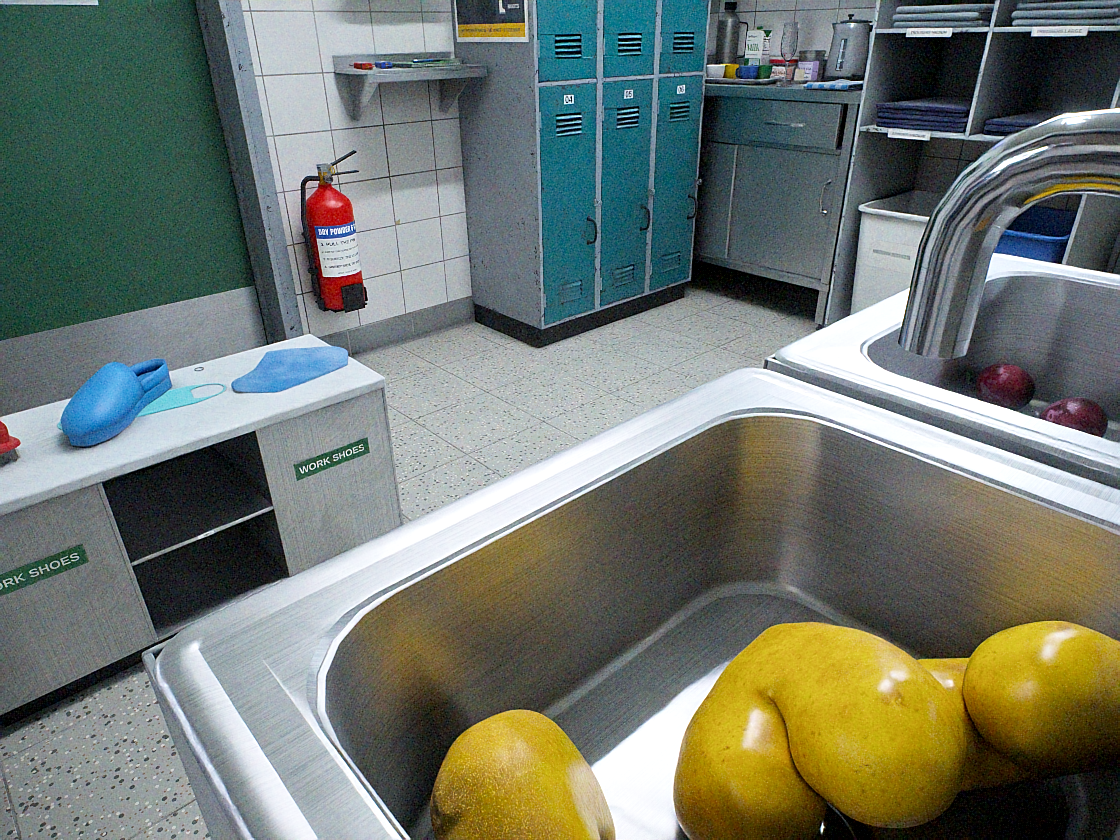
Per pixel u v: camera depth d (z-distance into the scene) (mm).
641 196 2941
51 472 1244
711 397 494
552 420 2348
